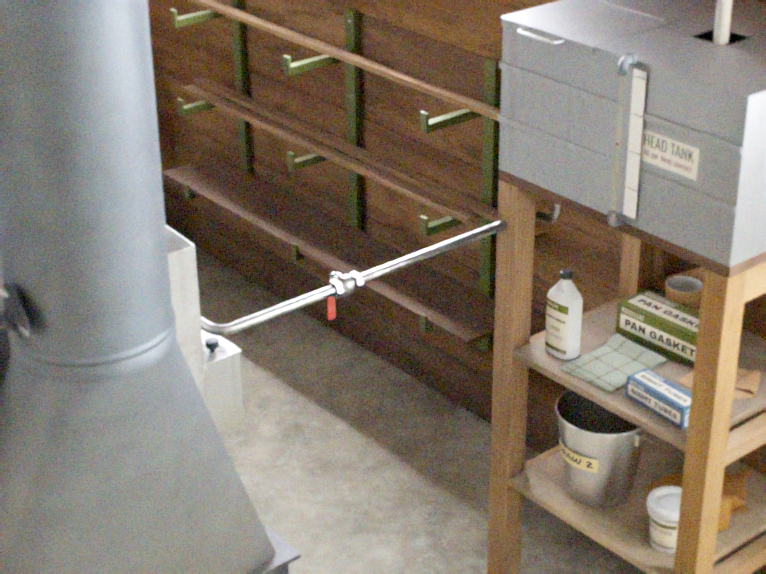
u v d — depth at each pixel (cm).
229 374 357.9
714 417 347.6
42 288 258.0
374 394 538.0
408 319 539.7
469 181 488.2
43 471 272.3
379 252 524.7
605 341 402.3
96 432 271.8
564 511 403.8
